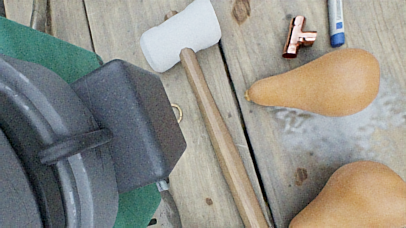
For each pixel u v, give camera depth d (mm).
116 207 56
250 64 285
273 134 272
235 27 294
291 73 231
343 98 200
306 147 259
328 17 256
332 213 209
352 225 201
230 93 294
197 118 308
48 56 57
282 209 266
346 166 213
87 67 75
